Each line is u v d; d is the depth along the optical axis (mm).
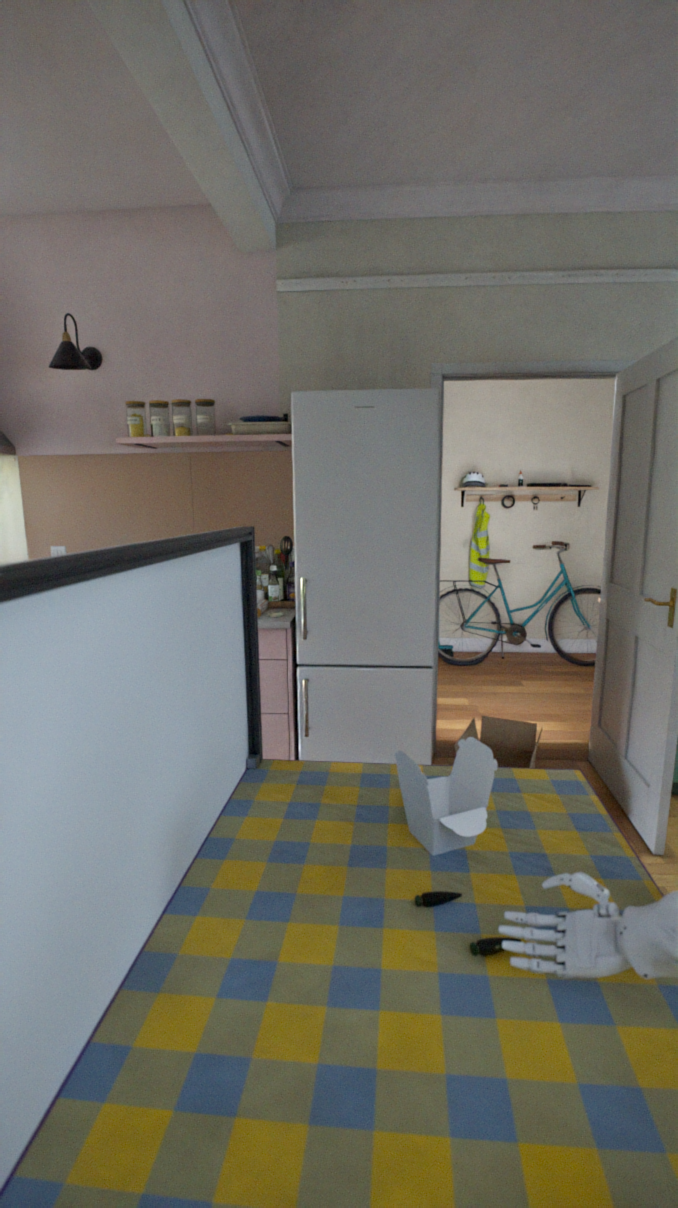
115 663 786
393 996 781
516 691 4288
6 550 3160
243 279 2815
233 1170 571
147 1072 674
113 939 783
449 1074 670
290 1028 733
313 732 2555
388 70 1894
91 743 726
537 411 5010
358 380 2864
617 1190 548
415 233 2721
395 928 909
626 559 2661
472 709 3925
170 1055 695
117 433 2999
